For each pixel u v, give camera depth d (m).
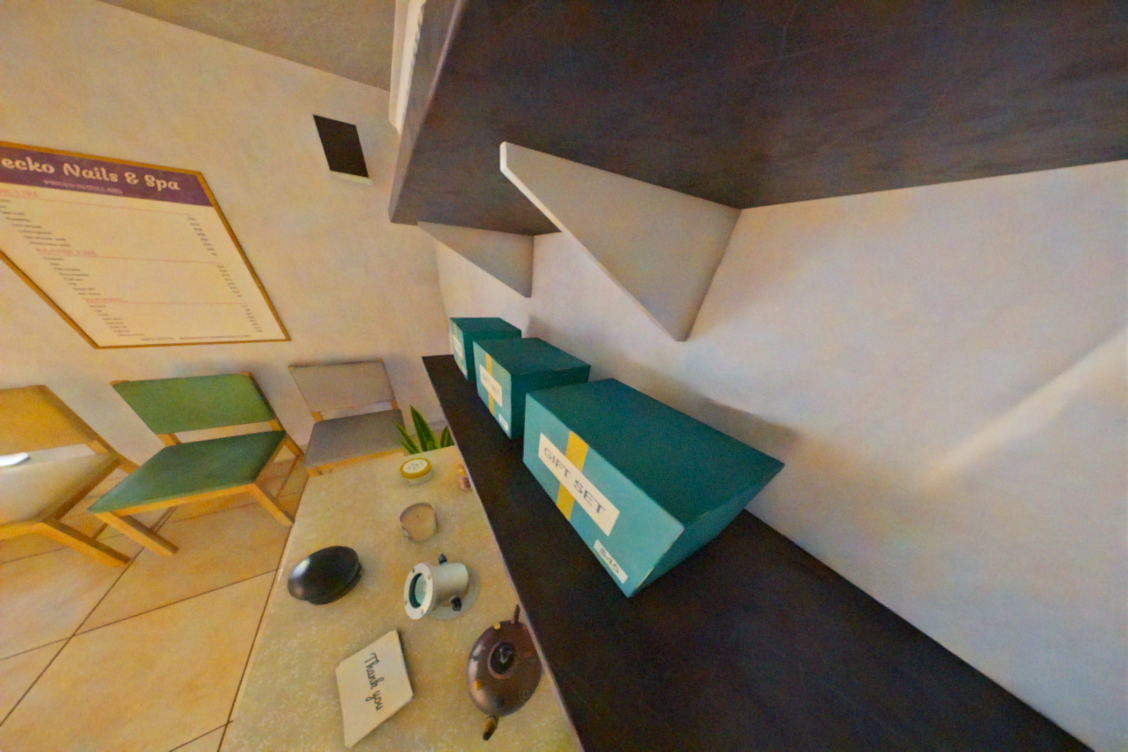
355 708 0.372
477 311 1.024
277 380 1.538
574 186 0.157
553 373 0.328
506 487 0.286
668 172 0.156
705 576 0.215
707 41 0.068
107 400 1.277
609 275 0.207
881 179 0.144
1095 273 0.119
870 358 0.183
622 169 0.157
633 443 0.195
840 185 0.157
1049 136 0.097
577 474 0.213
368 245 1.376
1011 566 0.154
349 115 1.113
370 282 1.469
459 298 1.242
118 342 1.184
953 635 0.179
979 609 0.167
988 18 0.058
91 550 1.086
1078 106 0.081
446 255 1.272
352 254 1.369
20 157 0.866
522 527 0.244
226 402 1.328
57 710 0.806
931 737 0.144
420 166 0.177
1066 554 0.139
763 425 0.250
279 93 1.011
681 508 0.143
